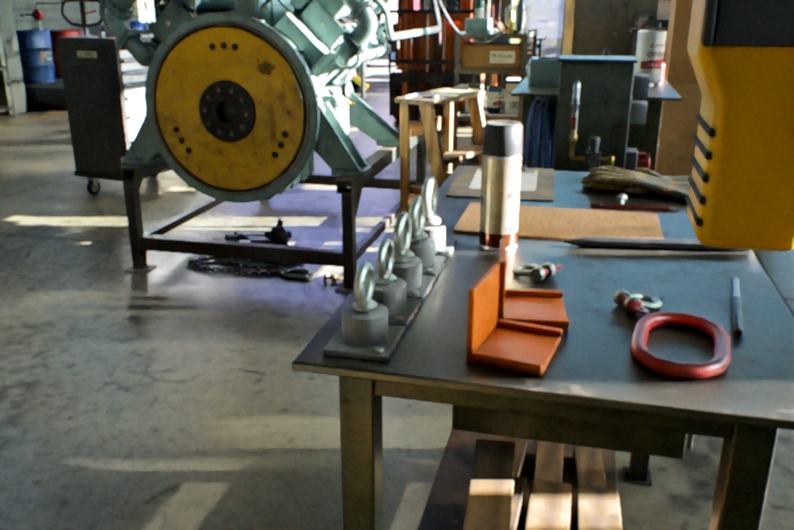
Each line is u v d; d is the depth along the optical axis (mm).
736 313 980
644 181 1609
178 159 3309
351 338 895
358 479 965
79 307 3116
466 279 1133
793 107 368
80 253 3787
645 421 847
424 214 1175
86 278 3444
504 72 4614
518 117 4676
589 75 2505
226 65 3113
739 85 371
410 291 1064
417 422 2262
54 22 9494
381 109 8903
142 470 2029
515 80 4887
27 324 2950
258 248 3344
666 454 1396
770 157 378
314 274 3495
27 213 4507
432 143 3597
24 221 4342
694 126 4356
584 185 1717
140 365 2617
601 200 1587
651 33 2986
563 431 1433
